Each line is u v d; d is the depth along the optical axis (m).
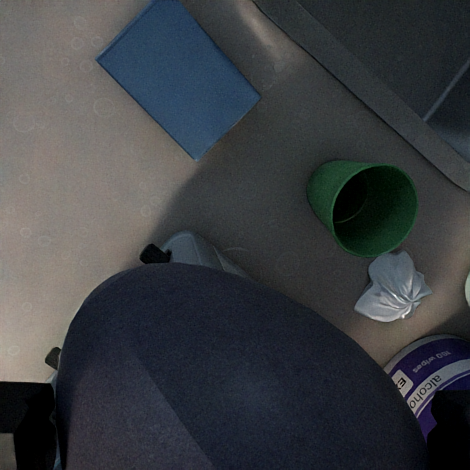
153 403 0.076
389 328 0.484
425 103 0.580
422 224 0.458
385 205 0.401
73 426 0.082
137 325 0.083
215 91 0.359
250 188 0.407
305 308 0.096
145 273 0.094
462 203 0.462
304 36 0.378
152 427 0.075
